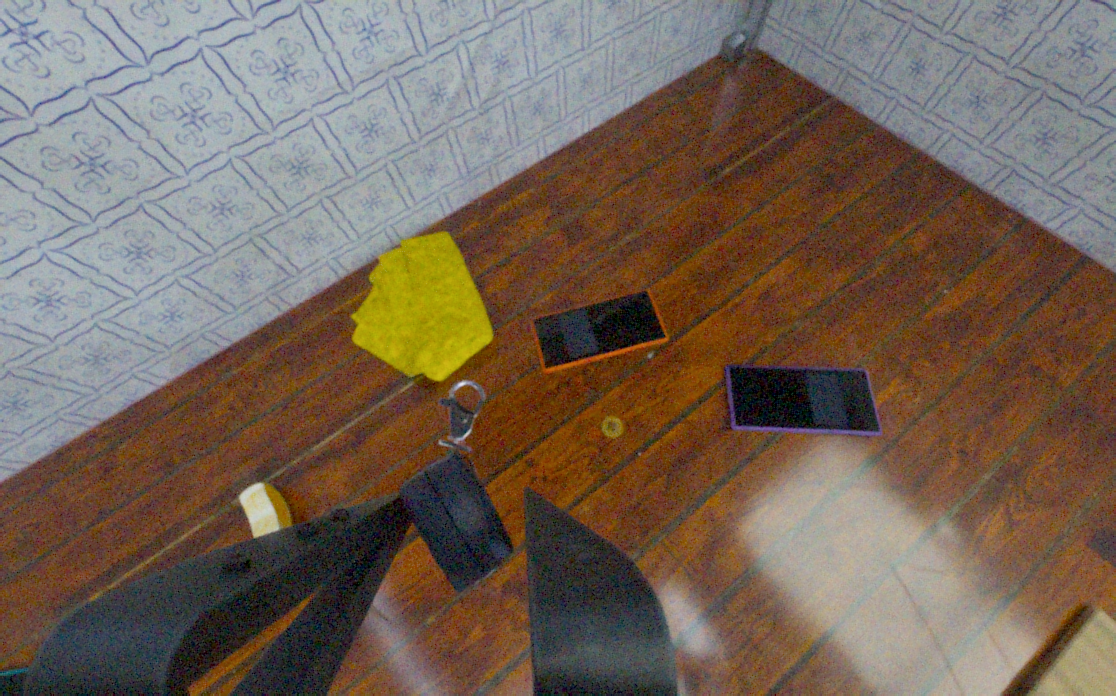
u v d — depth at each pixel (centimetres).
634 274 55.4
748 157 62.2
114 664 5.9
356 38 38.4
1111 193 47.9
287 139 41.1
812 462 44.9
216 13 31.9
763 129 64.2
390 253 55.8
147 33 30.5
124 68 31.1
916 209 56.8
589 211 60.0
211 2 31.3
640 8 55.0
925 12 51.9
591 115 63.9
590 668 5.8
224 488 47.5
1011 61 48.4
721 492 44.3
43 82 29.2
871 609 39.5
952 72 53.1
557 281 55.7
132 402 52.1
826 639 38.8
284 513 44.9
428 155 51.9
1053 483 42.8
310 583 8.8
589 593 6.8
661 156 63.3
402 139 48.3
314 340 54.4
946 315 50.6
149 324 46.2
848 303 52.0
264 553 8.5
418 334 51.6
